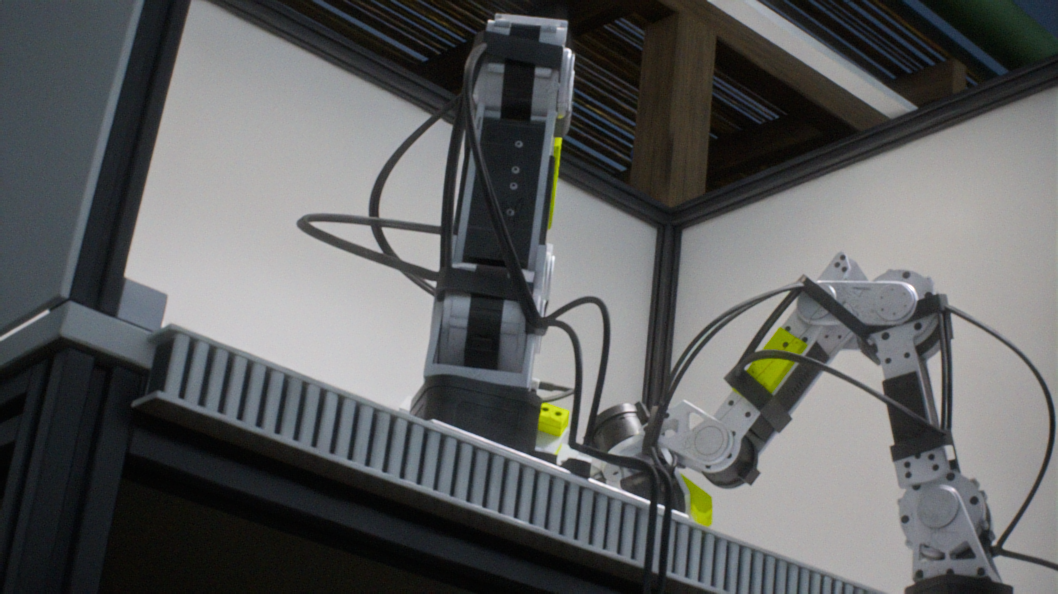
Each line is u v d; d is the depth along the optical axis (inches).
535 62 52.12
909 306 65.56
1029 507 77.02
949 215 87.88
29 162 40.11
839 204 94.92
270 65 88.86
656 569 42.62
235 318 83.36
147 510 46.86
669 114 115.70
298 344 85.47
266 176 86.85
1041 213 82.87
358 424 37.86
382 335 89.17
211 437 37.46
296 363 85.09
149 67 38.22
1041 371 79.37
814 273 94.52
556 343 97.32
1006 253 83.80
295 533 39.71
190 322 81.56
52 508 33.97
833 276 68.17
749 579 45.02
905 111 91.45
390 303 90.09
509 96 52.71
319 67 91.03
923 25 133.89
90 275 35.55
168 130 83.55
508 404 46.81
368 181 91.25
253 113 87.32
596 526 41.74
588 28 133.48
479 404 46.55
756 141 150.32
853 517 85.58
